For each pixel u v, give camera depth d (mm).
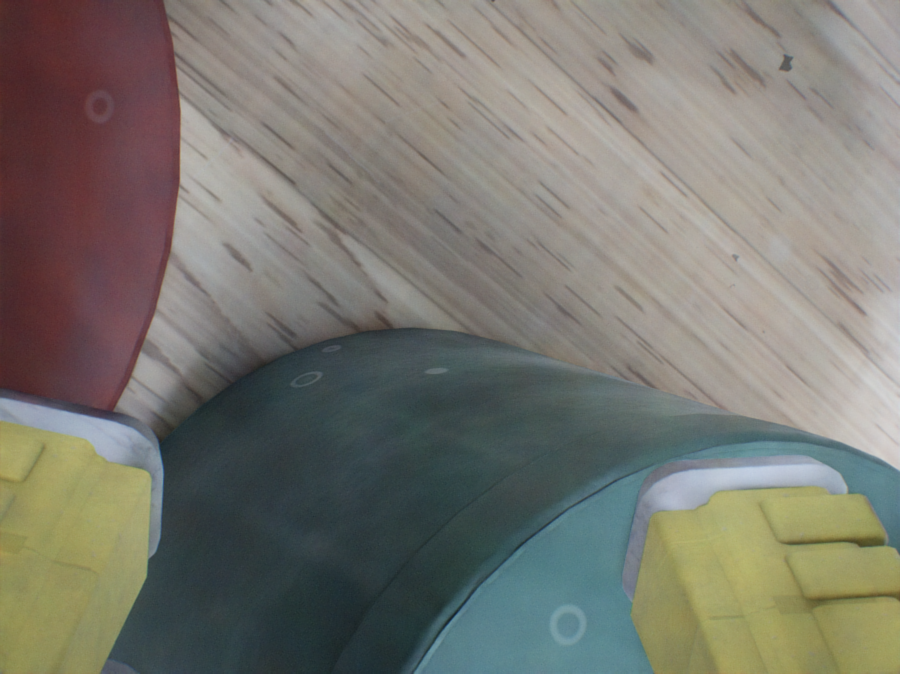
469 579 277
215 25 345
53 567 196
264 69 350
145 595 327
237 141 350
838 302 413
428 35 363
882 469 305
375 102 360
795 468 216
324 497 311
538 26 373
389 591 285
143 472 208
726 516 210
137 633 325
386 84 361
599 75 380
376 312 366
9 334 239
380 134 362
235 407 345
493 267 376
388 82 361
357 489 308
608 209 385
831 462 300
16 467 204
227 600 310
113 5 240
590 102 380
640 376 394
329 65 355
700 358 399
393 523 296
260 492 321
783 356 409
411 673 274
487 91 370
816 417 415
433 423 316
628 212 387
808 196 406
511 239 377
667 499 213
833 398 416
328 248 360
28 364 240
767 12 395
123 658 326
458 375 333
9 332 239
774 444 295
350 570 294
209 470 334
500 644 277
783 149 401
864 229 413
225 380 355
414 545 290
